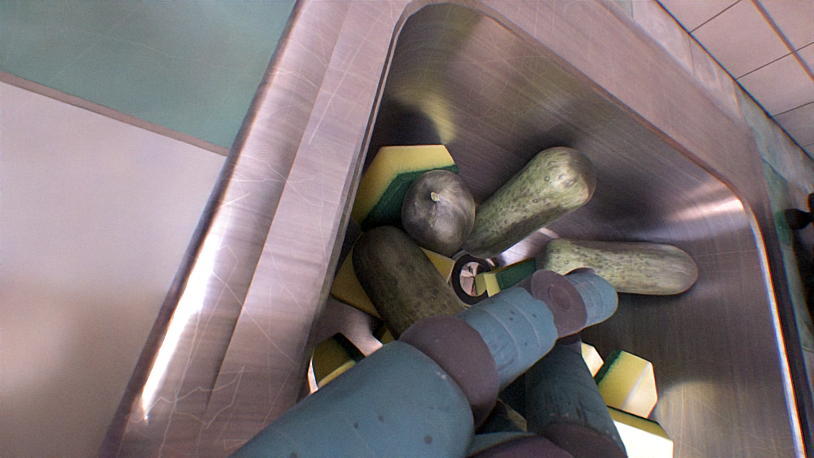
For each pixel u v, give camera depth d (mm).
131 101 70
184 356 62
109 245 63
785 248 258
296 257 77
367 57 100
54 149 63
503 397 101
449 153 251
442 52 159
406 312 159
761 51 264
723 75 283
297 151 83
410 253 175
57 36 67
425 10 127
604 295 72
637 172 232
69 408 56
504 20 142
